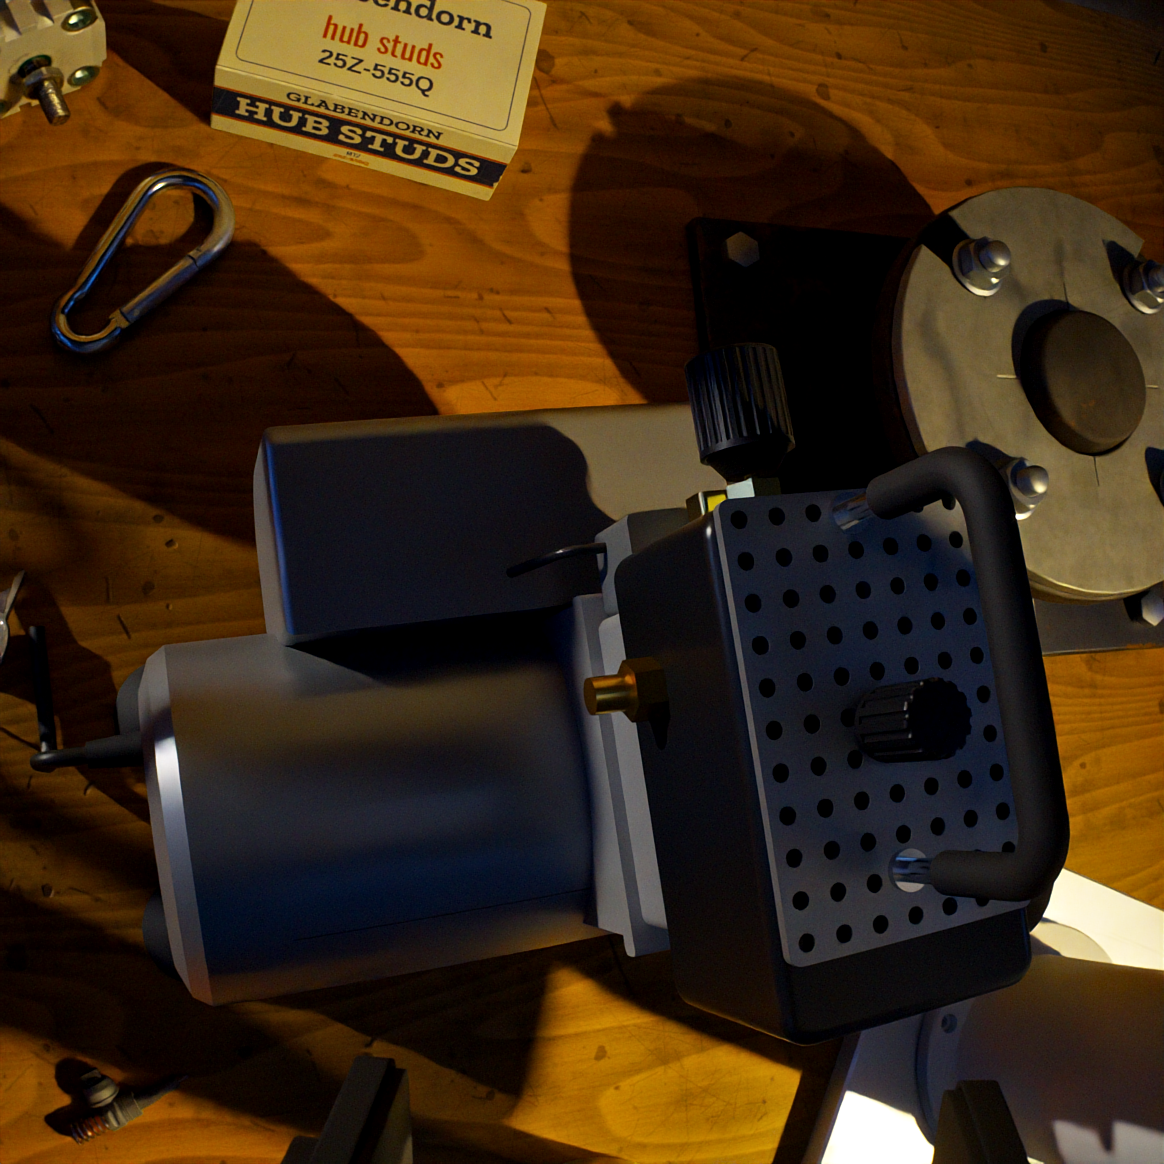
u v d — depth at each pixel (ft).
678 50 1.947
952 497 0.968
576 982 1.647
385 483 1.215
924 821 0.910
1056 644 1.945
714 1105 1.679
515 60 1.661
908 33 2.118
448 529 1.228
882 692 0.879
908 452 1.569
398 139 1.651
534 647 1.283
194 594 1.570
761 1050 1.715
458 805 1.178
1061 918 1.853
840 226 1.988
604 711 1.002
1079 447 1.623
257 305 1.656
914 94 2.095
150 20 1.669
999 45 2.190
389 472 1.218
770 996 0.878
